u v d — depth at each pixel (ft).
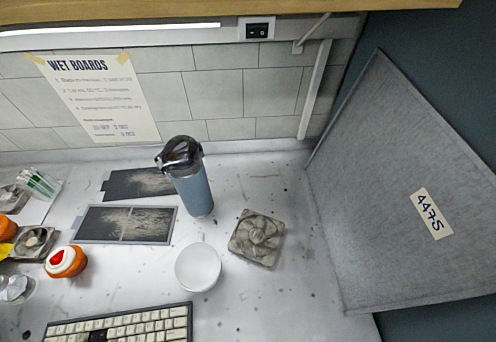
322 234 1.941
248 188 2.233
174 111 2.025
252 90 1.902
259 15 0.842
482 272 0.827
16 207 2.072
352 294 1.536
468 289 0.869
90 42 1.446
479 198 0.848
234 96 1.938
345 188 1.666
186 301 1.577
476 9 0.830
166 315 1.509
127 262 1.810
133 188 2.231
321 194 2.014
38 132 2.120
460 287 0.897
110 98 1.871
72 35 1.407
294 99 2.003
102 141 2.262
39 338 1.512
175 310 1.526
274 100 1.998
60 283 1.720
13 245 1.818
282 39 1.506
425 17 1.060
